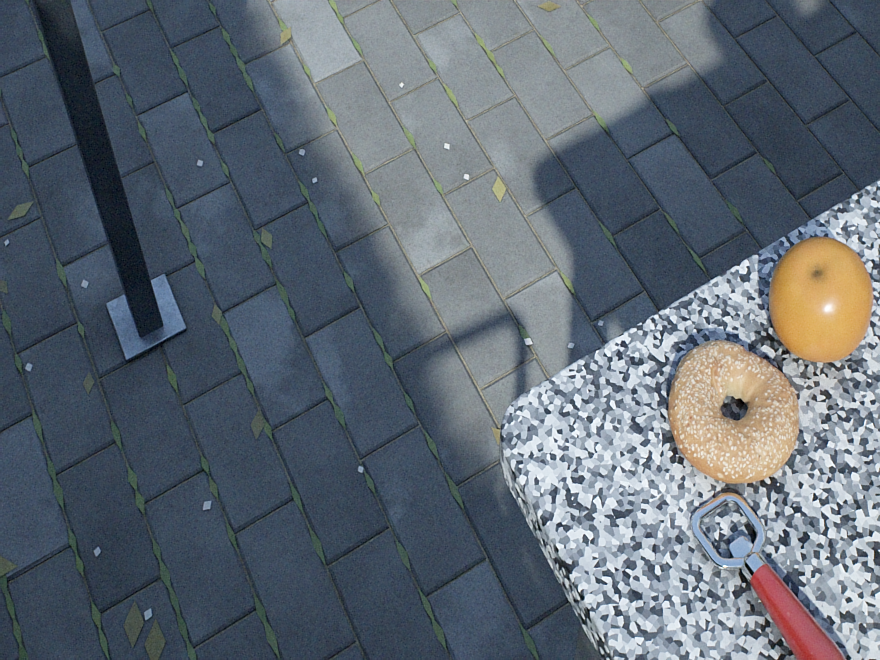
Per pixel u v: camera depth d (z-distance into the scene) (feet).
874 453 2.536
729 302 2.748
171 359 5.727
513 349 5.699
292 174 6.310
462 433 5.470
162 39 6.865
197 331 5.806
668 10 6.861
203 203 6.224
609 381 2.648
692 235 6.017
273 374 5.664
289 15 6.934
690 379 2.540
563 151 6.333
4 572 5.177
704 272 5.914
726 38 6.731
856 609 2.359
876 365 2.648
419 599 5.060
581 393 2.634
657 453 2.552
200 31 6.891
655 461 2.542
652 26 6.799
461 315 5.810
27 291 5.962
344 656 4.942
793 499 2.486
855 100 6.464
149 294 5.616
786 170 6.220
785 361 2.661
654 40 6.740
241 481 5.376
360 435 5.481
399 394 5.587
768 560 2.418
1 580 5.164
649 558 2.428
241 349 5.743
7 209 6.243
